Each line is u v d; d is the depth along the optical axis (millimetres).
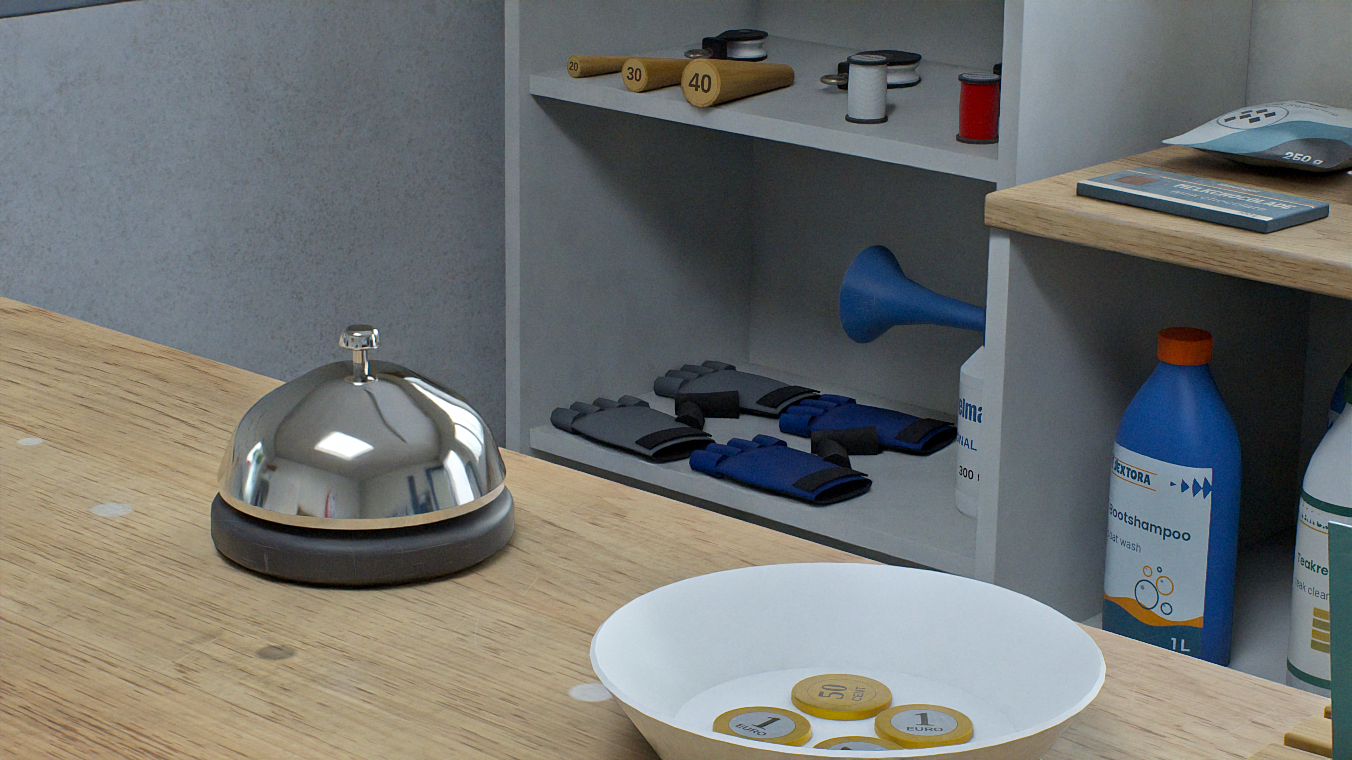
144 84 2313
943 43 2576
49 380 969
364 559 779
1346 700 569
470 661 735
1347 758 574
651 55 2597
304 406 793
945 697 706
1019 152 2162
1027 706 690
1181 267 2217
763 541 825
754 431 2595
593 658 673
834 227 2704
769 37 2696
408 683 721
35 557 804
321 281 2496
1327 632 2034
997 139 2248
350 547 779
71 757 675
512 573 797
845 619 729
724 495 2451
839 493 2424
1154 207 1984
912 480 2468
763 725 682
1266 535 2401
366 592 781
